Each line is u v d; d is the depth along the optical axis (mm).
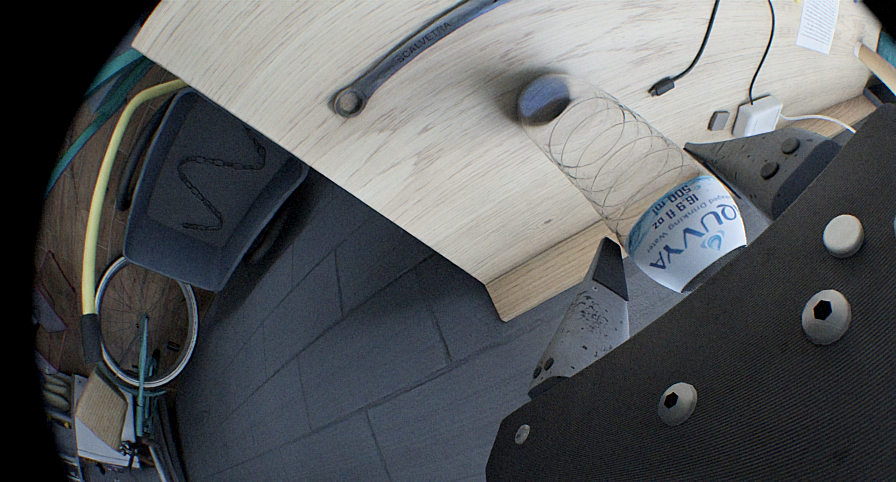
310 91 109
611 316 105
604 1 106
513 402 370
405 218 240
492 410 377
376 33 95
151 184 322
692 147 85
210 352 948
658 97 201
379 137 161
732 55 151
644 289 346
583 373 60
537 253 388
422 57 121
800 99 214
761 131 244
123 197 212
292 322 619
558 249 382
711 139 278
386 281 513
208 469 812
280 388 583
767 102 206
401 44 108
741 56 151
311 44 83
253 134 496
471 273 368
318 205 727
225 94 75
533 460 55
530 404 77
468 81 148
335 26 80
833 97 199
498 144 207
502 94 166
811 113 249
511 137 205
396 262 516
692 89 195
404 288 491
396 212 230
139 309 724
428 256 490
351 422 463
